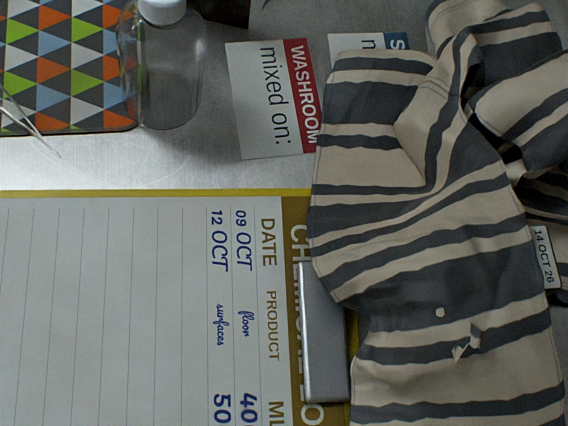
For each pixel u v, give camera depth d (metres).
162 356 0.481
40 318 0.483
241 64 0.581
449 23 0.596
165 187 0.534
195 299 0.499
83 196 0.521
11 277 0.492
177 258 0.509
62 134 0.542
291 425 0.472
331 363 0.482
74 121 0.545
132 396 0.469
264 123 0.562
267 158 0.552
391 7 0.621
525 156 0.514
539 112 0.514
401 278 0.431
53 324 0.482
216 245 0.516
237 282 0.507
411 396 0.448
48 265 0.498
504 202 0.475
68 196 0.520
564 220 0.535
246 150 0.551
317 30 0.603
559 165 0.530
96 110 0.551
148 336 0.486
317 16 0.609
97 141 0.543
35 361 0.472
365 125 0.566
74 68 0.563
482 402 0.429
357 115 0.567
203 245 0.515
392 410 0.453
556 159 0.500
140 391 0.471
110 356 0.478
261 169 0.547
